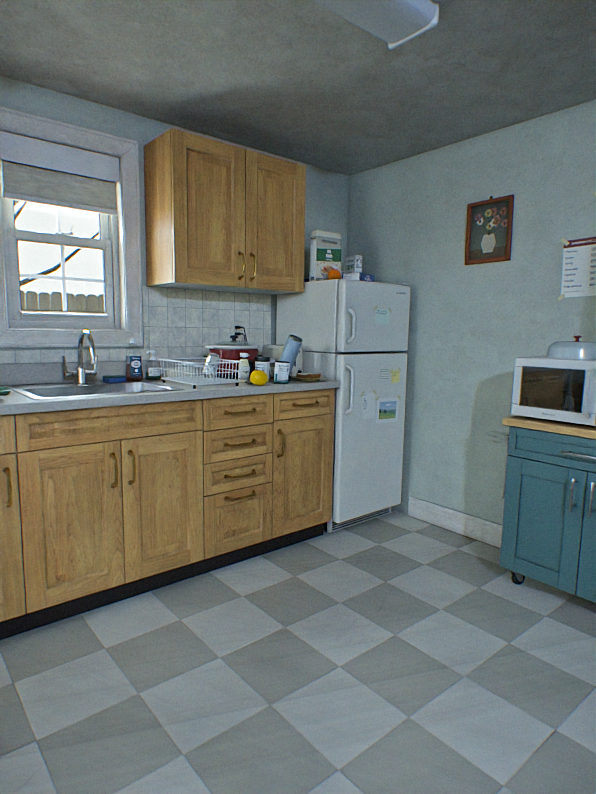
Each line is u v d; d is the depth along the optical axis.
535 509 2.249
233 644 1.926
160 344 2.771
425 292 3.102
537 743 1.482
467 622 2.098
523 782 1.351
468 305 2.887
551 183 2.495
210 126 2.693
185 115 2.560
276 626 2.048
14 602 1.888
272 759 1.412
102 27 1.822
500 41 1.872
